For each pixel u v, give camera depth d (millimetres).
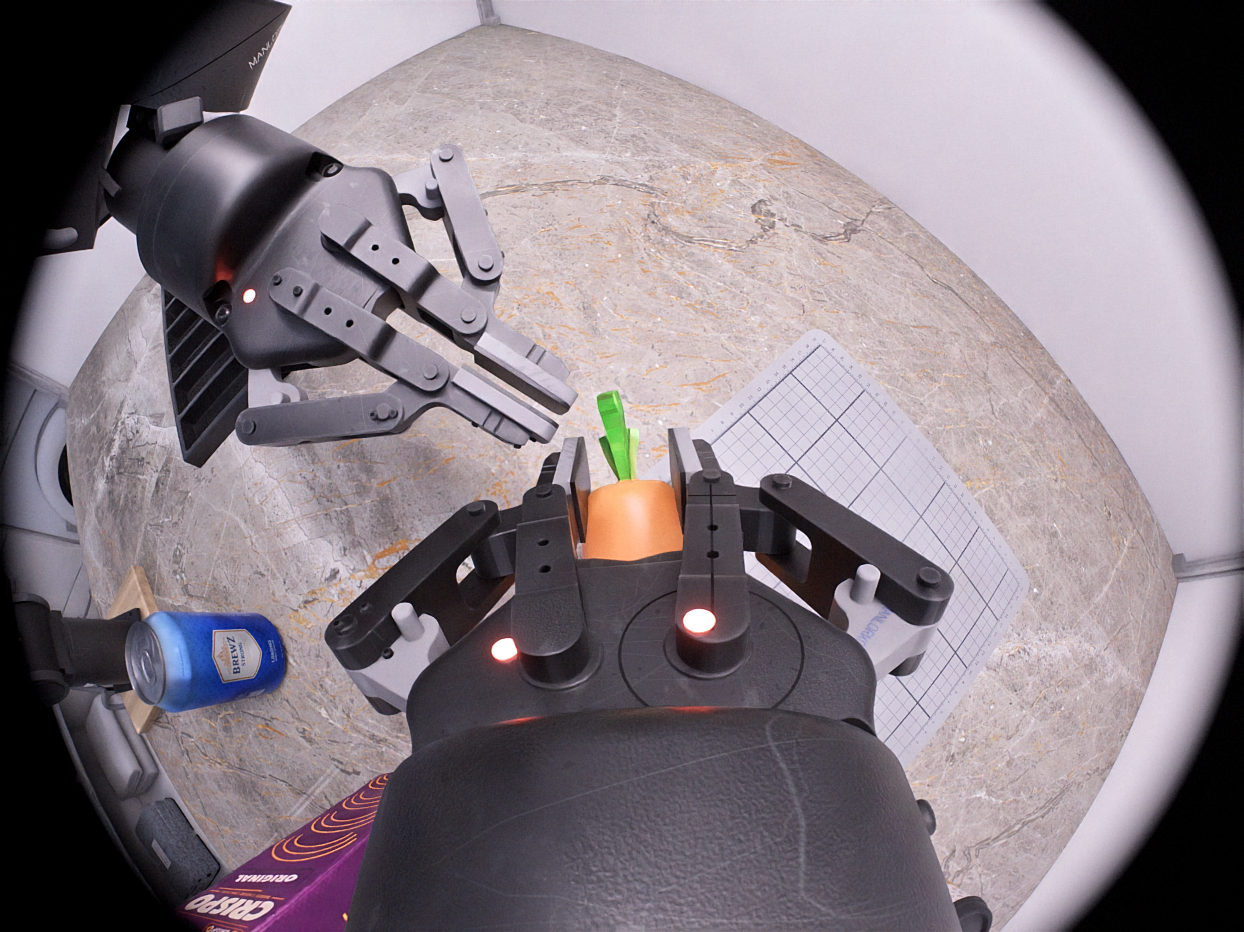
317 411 116
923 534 290
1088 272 242
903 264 355
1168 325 190
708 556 86
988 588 279
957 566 284
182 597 271
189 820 647
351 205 115
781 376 318
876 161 352
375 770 248
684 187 370
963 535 290
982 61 183
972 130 244
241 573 279
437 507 296
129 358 335
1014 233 287
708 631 64
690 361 323
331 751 249
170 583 273
